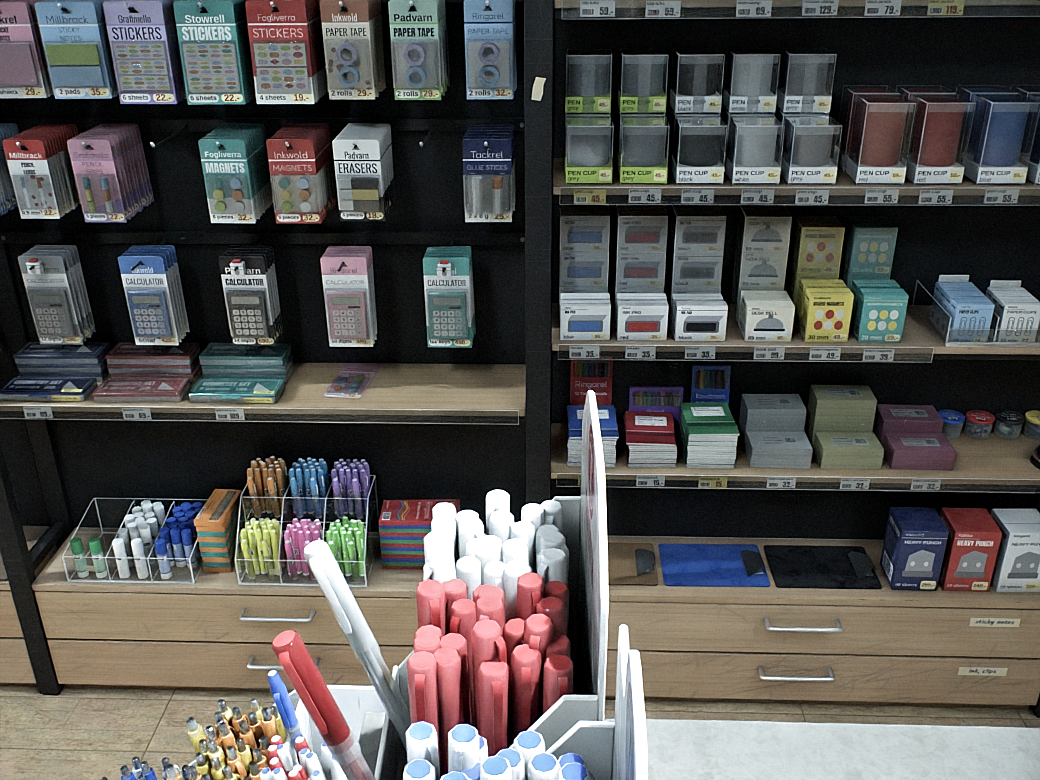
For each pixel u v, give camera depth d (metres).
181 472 2.497
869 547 2.470
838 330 2.036
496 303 2.267
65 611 2.401
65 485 2.528
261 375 2.238
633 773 0.252
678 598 2.310
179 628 2.409
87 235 2.206
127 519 2.414
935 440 2.196
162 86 1.893
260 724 0.761
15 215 2.224
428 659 0.376
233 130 2.003
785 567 2.395
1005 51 1.990
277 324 2.168
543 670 0.389
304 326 2.311
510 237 2.168
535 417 2.117
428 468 2.462
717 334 2.051
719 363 2.308
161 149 2.146
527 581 0.408
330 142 2.124
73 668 2.478
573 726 0.369
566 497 0.484
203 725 2.422
